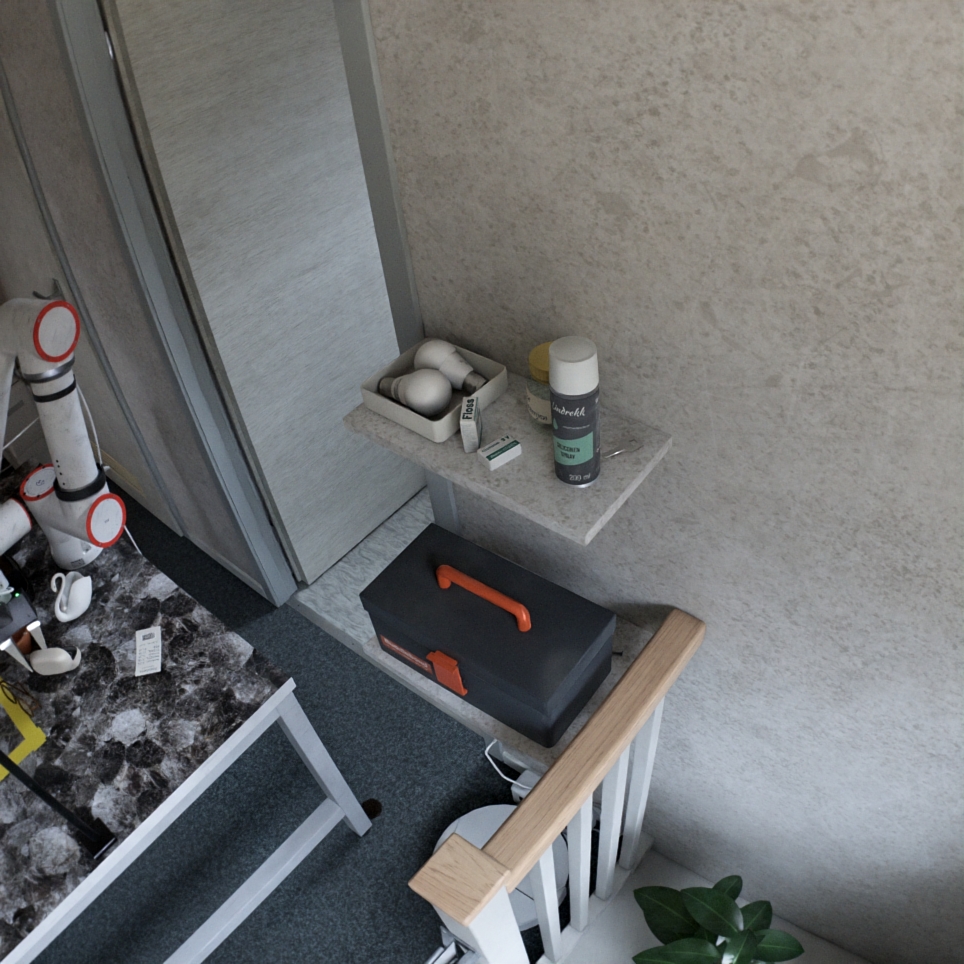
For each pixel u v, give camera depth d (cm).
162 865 185.7
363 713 218.4
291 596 251.4
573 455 85.2
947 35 44.7
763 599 100.5
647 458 91.0
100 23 126.3
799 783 121.7
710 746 132.7
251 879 161.8
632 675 105.9
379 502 264.0
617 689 104.6
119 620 152.6
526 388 93.5
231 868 185.3
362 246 210.8
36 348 125.6
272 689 138.3
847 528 83.7
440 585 114.4
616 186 76.1
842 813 118.8
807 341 72.9
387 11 77.7
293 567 249.2
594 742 99.3
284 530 235.7
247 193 174.3
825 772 114.9
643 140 70.4
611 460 91.3
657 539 107.4
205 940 150.3
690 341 82.9
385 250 103.9
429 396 95.6
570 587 129.5
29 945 102.7
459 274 99.7
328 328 214.5
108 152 143.0
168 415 209.3
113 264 172.4
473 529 137.9
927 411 67.9
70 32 121.5
